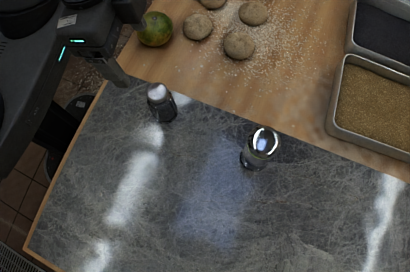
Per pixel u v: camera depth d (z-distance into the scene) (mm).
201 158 551
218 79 604
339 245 503
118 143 558
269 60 619
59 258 487
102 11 243
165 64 614
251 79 605
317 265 492
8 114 486
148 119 574
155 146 557
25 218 1351
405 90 574
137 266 488
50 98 569
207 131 568
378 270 486
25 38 539
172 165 546
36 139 959
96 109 579
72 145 556
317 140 566
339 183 539
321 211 522
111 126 568
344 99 565
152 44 596
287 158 553
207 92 595
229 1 670
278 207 524
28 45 533
